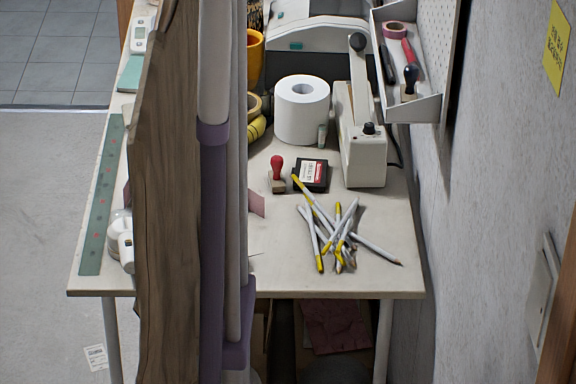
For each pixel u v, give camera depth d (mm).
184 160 1306
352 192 2011
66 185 3259
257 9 2282
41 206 3170
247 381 1590
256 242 1883
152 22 2488
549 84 1091
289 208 1966
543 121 1113
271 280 1802
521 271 1203
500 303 1310
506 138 1285
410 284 1802
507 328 1271
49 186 3252
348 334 2599
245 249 1443
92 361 2662
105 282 1788
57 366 2645
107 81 3765
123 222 1827
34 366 2643
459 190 1597
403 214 1959
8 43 3971
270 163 1989
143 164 1036
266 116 2215
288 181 2035
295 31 2210
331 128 2189
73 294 1777
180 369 1449
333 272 1823
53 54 3912
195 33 1358
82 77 3783
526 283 1180
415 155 2076
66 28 4077
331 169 2070
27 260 2969
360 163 1984
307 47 2231
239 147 1341
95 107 3617
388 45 1865
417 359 2024
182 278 1391
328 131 2179
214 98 1064
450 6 1573
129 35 2491
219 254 1181
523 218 1196
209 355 1244
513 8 1254
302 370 2521
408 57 1808
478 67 1460
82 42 3991
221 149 1108
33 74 3792
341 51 2234
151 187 1072
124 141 2132
